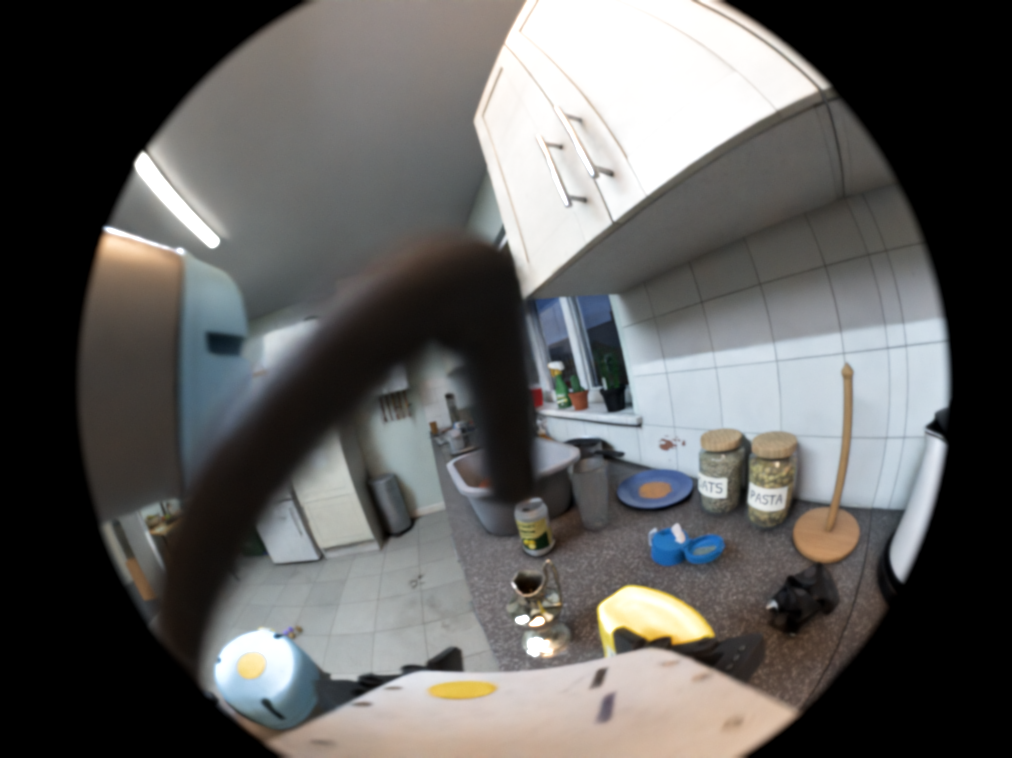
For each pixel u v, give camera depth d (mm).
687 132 141
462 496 851
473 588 390
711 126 114
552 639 239
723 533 331
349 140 751
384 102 608
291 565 1519
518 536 549
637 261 449
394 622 1045
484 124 522
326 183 966
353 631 913
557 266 439
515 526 555
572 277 498
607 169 250
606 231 317
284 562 1488
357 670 620
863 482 136
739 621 152
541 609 229
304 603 1063
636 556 377
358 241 1680
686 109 123
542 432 1034
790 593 115
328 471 1799
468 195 1559
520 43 234
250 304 1712
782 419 330
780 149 87
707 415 512
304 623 864
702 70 72
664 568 320
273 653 52
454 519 689
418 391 2665
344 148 787
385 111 665
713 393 488
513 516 550
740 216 250
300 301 2191
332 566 1607
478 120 547
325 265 1798
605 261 432
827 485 220
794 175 113
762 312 338
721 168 154
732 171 153
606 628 117
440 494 2680
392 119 732
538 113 322
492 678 50
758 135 85
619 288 642
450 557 1750
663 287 553
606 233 323
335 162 850
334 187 1029
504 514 543
